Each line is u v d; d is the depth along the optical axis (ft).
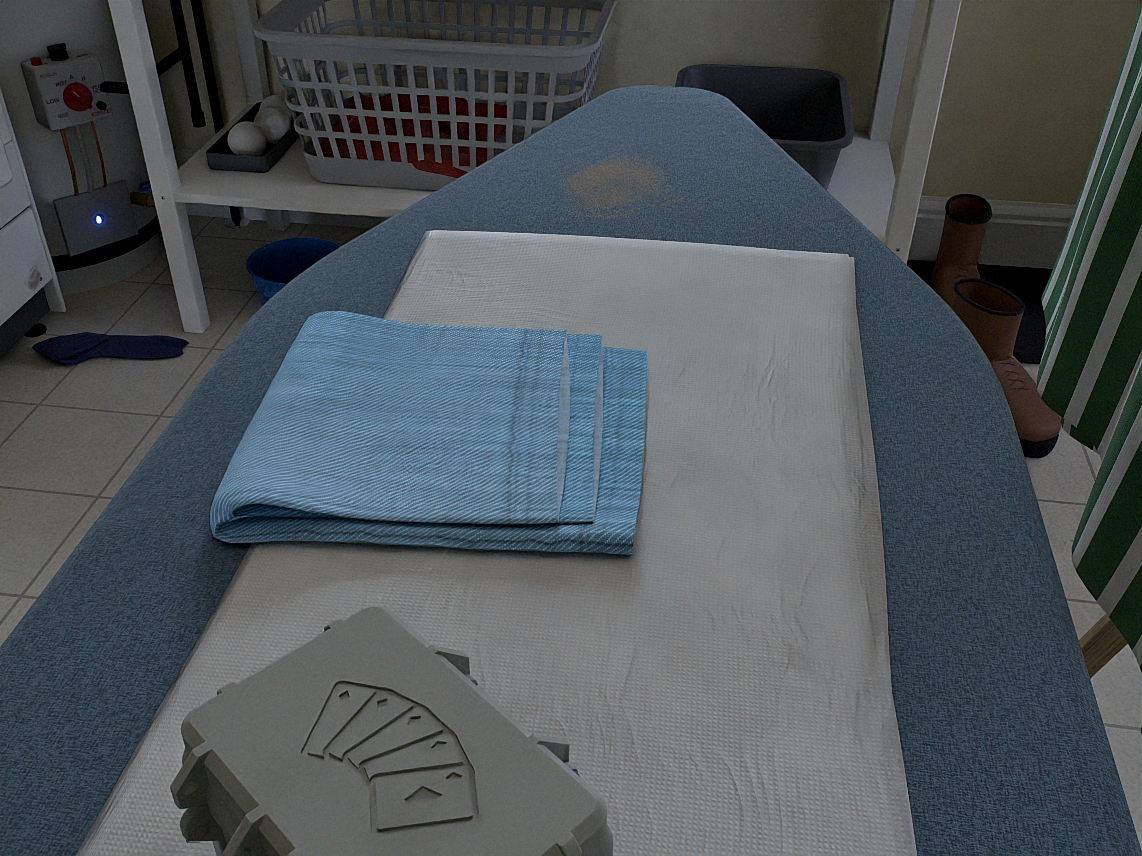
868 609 1.329
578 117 2.643
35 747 1.182
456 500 1.441
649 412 1.655
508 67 6.222
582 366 1.715
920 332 1.859
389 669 0.982
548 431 1.567
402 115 6.524
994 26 7.203
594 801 0.874
